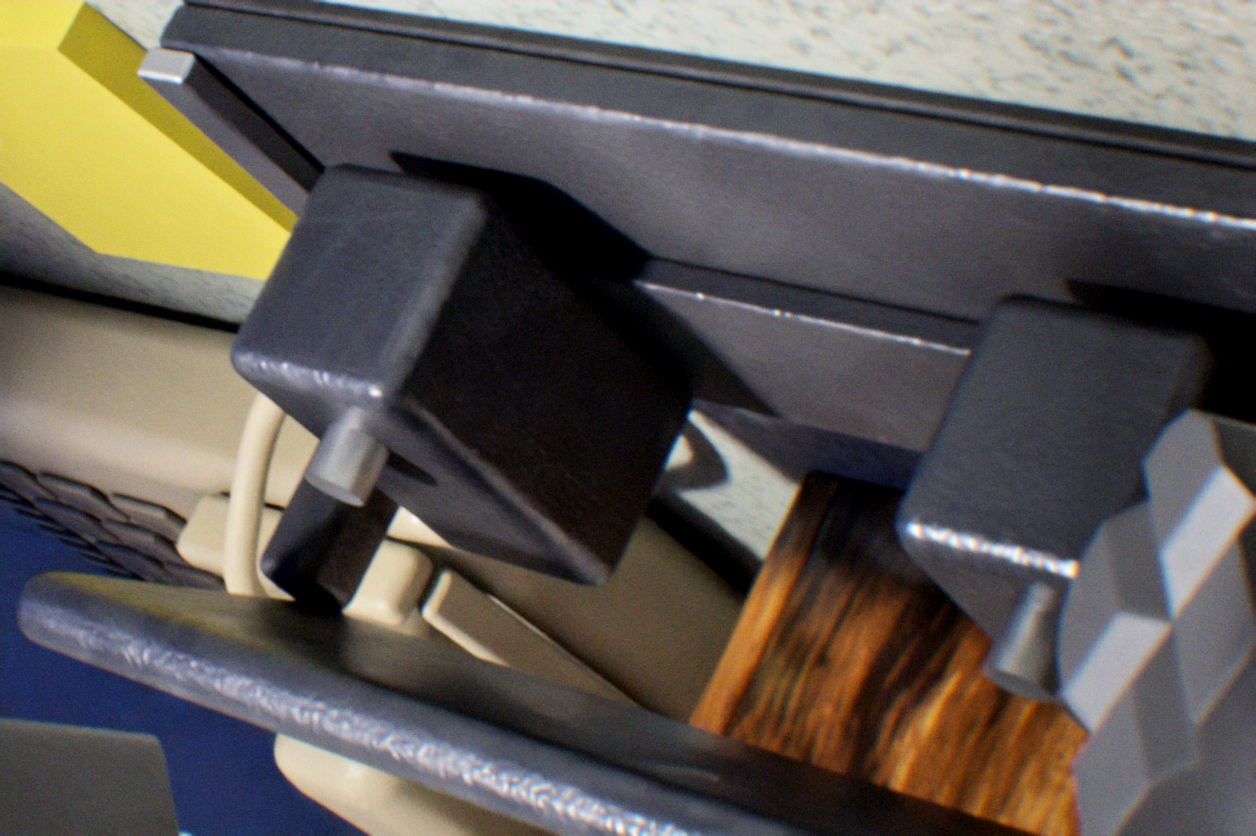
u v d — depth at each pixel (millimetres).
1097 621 153
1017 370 348
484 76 400
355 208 422
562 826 370
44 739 101
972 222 358
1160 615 148
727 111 373
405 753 387
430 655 441
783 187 377
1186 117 331
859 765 485
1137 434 334
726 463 542
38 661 985
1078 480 336
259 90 438
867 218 373
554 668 567
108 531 677
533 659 563
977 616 360
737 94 374
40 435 626
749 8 361
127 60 481
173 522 624
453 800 577
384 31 417
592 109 387
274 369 418
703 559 613
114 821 98
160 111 486
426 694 395
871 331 395
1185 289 345
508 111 398
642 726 412
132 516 635
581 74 390
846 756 487
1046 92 343
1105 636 151
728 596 599
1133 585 151
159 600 433
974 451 346
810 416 439
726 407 512
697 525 591
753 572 604
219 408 591
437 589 546
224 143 451
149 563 686
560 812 370
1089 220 341
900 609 495
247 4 434
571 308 426
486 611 553
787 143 366
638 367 438
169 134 488
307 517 472
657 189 399
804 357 416
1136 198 333
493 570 554
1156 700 145
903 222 368
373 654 426
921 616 492
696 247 412
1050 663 343
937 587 492
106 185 530
